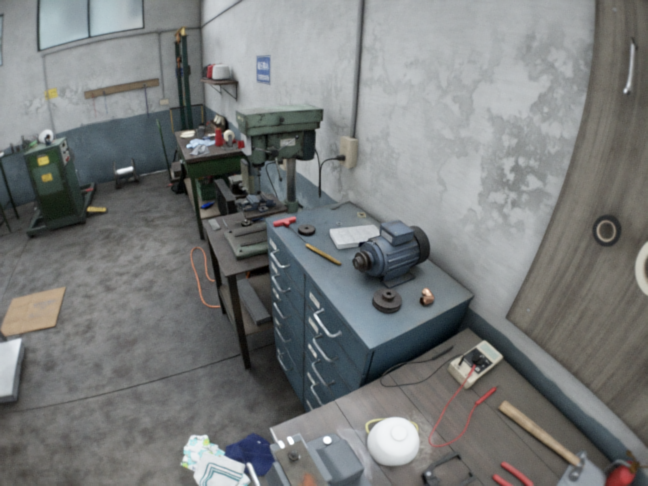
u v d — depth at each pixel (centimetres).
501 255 78.3
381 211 123.8
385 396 73.1
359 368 80.2
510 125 66.5
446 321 88.1
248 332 165.9
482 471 53.9
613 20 31.8
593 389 52.8
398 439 57.5
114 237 287.1
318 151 158.1
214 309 213.6
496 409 67.5
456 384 75.2
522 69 58.4
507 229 74.9
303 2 132.9
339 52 120.3
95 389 147.7
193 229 304.5
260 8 179.7
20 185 339.8
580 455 49.7
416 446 57.7
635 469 32.5
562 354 61.3
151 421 138.2
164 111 408.8
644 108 33.8
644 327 40.9
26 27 238.7
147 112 390.5
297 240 111.3
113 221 314.7
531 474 50.5
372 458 59.3
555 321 62.7
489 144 73.7
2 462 85.1
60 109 328.3
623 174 42.2
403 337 78.6
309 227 116.0
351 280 93.5
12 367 135.2
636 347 42.6
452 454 57.3
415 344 85.1
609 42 35.2
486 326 87.3
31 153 239.5
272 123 123.1
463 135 80.4
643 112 34.3
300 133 133.5
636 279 42.7
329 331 92.7
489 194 77.8
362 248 92.7
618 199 44.4
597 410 53.3
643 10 22.9
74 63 308.4
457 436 62.4
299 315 115.2
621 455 43.0
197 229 304.7
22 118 300.7
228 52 267.6
